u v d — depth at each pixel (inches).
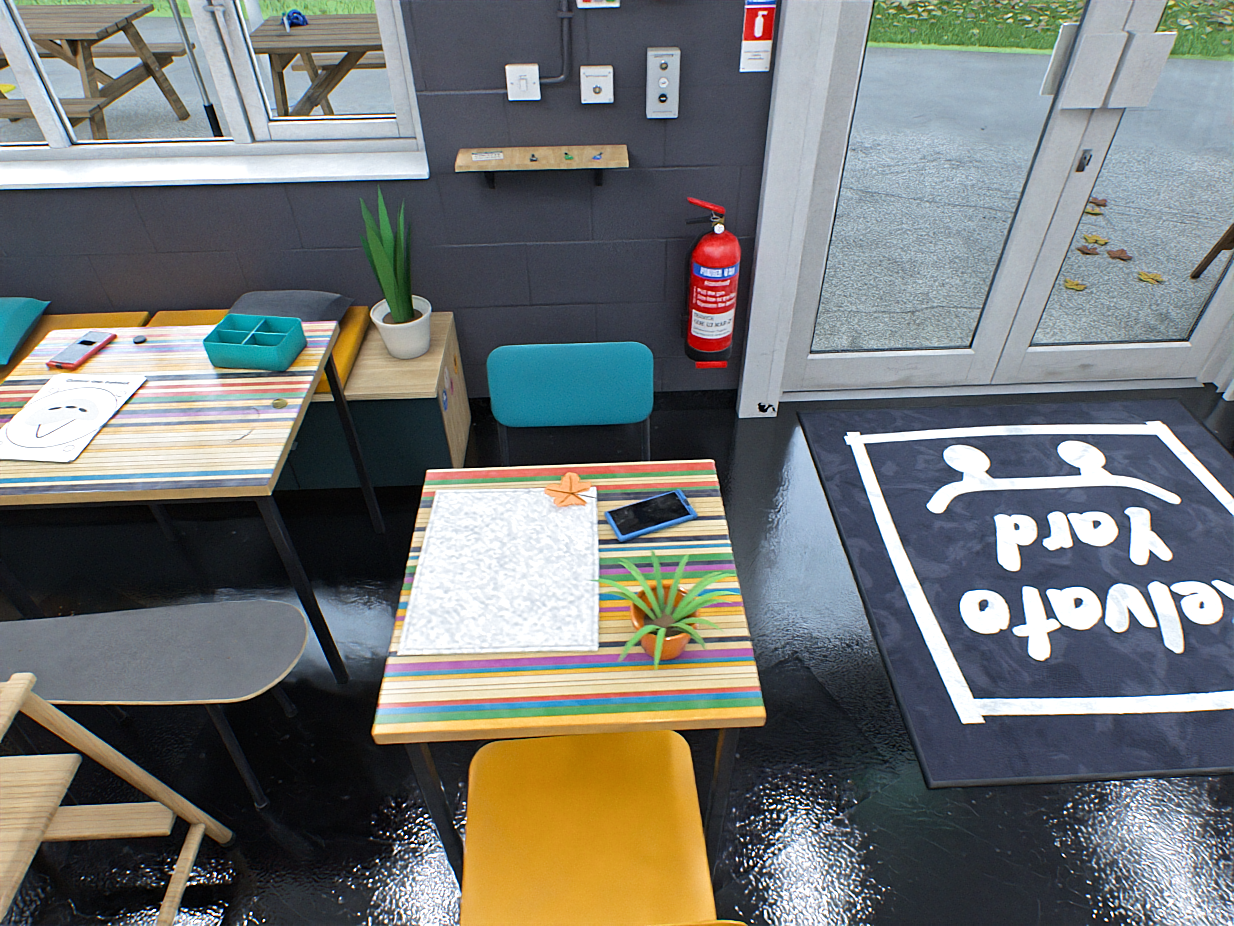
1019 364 115.99
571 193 92.47
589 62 83.10
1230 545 93.65
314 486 98.72
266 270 97.12
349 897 65.24
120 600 88.97
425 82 83.64
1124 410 113.50
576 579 52.98
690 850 50.79
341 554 93.99
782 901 64.77
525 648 48.83
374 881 66.17
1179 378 119.32
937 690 79.18
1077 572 90.67
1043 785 72.00
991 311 109.63
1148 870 66.38
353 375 91.29
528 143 88.39
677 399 113.39
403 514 99.00
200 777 73.16
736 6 80.26
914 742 74.96
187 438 64.84
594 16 80.24
